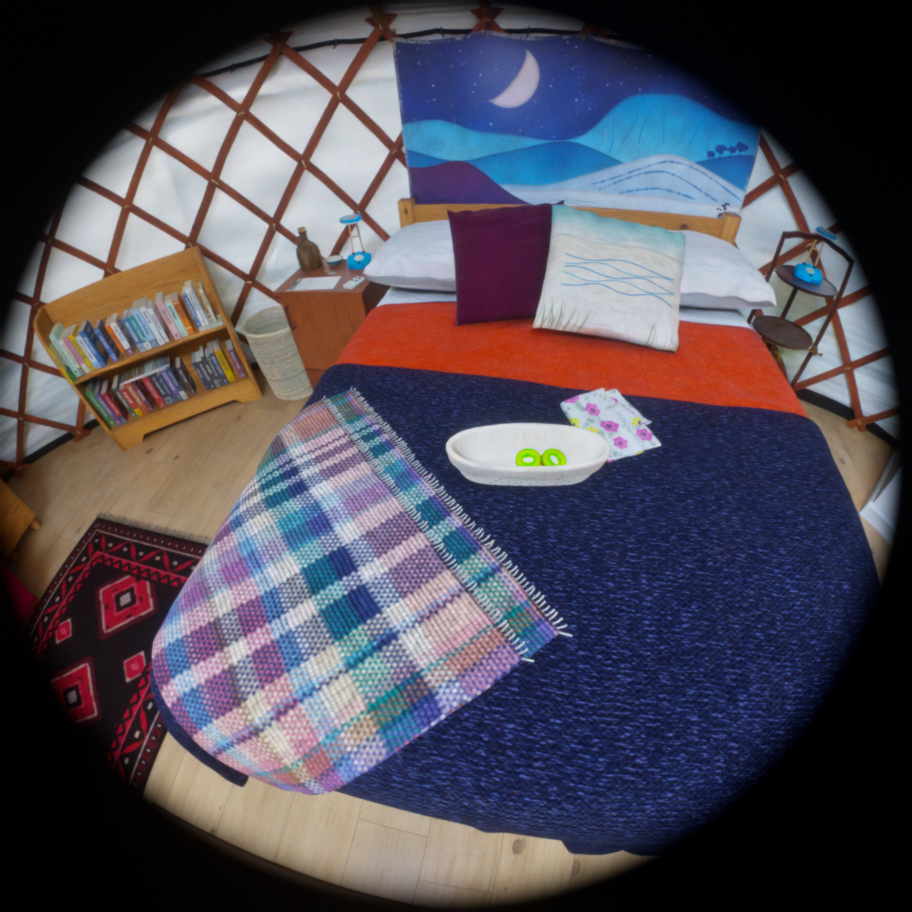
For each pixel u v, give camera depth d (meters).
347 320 1.712
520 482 0.854
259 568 0.759
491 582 0.716
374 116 1.569
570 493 0.848
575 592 0.700
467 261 1.287
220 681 0.618
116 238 1.593
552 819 0.507
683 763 0.503
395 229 1.940
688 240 1.339
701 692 0.567
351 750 0.552
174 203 1.641
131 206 1.537
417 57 1.327
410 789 0.546
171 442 1.985
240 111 1.431
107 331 1.683
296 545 0.791
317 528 0.816
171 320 1.720
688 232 1.416
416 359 1.254
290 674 0.622
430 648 0.641
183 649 0.653
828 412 1.840
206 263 1.876
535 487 0.865
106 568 1.480
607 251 1.161
